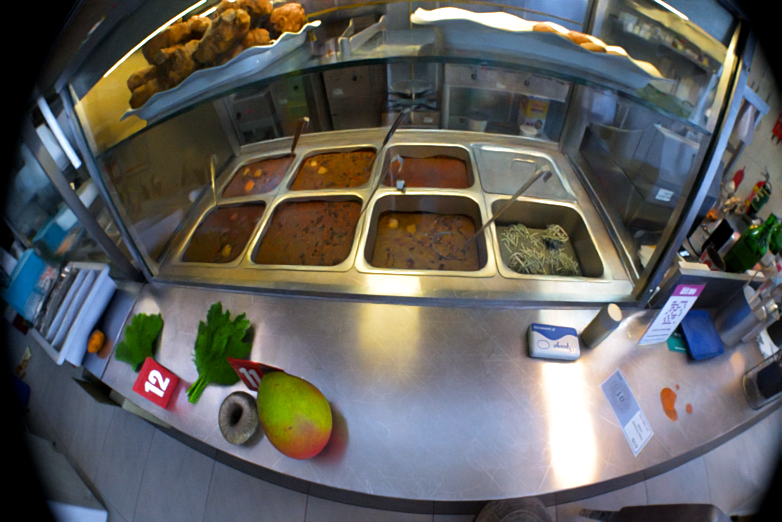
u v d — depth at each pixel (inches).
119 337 18.12
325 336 18.35
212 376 15.68
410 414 15.13
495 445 13.69
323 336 18.36
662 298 16.44
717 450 28.86
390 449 13.99
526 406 14.80
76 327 14.70
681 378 13.67
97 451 33.87
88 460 31.65
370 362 17.16
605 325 14.37
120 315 19.74
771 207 39.92
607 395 14.31
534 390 15.32
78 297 17.13
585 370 15.59
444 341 17.78
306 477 12.99
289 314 19.49
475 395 15.54
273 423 10.57
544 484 11.98
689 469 29.45
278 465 13.29
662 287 16.27
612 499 31.65
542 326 16.85
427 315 18.99
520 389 15.46
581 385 15.04
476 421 14.62
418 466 13.37
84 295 18.07
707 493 24.85
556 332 16.49
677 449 10.90
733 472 24.18
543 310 18.60
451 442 14.04
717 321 15.10
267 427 10.66
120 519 26.69
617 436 12.65
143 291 21.60
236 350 16.90
